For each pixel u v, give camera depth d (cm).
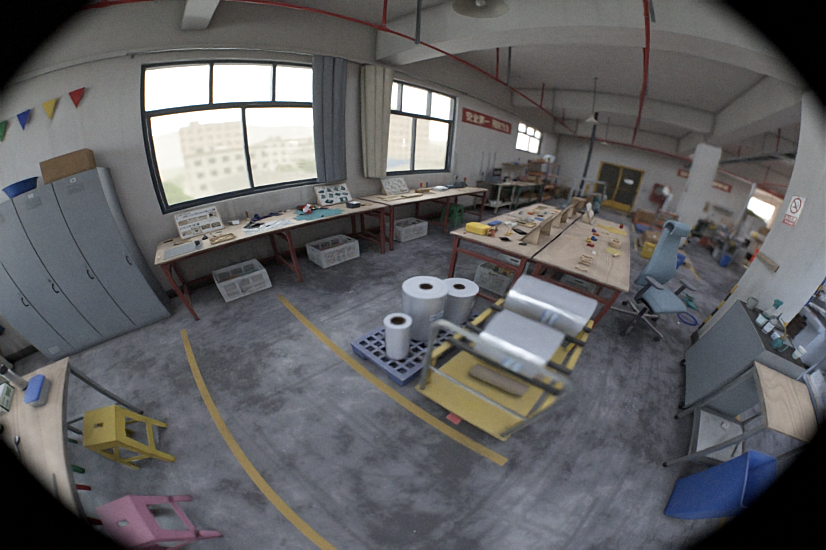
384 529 52.8
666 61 121.4
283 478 75.2
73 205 84.4
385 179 342.6
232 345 163.3
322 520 54.5
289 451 92.3
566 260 162.9
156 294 166.0
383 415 122.4
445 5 128.9
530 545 35.9
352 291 244.5
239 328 182.3
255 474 73.6
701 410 71.9
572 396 56.9
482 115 427.4
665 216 601.8
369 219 371.3
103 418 48.4
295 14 126.5
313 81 191.9
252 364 149.1
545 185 741.2
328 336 184.3
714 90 121.2
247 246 256.9
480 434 109.1
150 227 168.1
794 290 53.6
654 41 65.0
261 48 137.5
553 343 84.0
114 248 122.9
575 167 840.4
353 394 135.8
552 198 833.7
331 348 172.5
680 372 125.1
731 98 111.0
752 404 45.9
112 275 127.0
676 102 227.7
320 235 323.9
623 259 169.4
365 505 66.2
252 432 99.3
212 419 100.6
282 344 171.6
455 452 98.6
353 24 171.4
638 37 69.8
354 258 312.6
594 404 118.3
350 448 99.5
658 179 627.6
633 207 747.3
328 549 37.5
